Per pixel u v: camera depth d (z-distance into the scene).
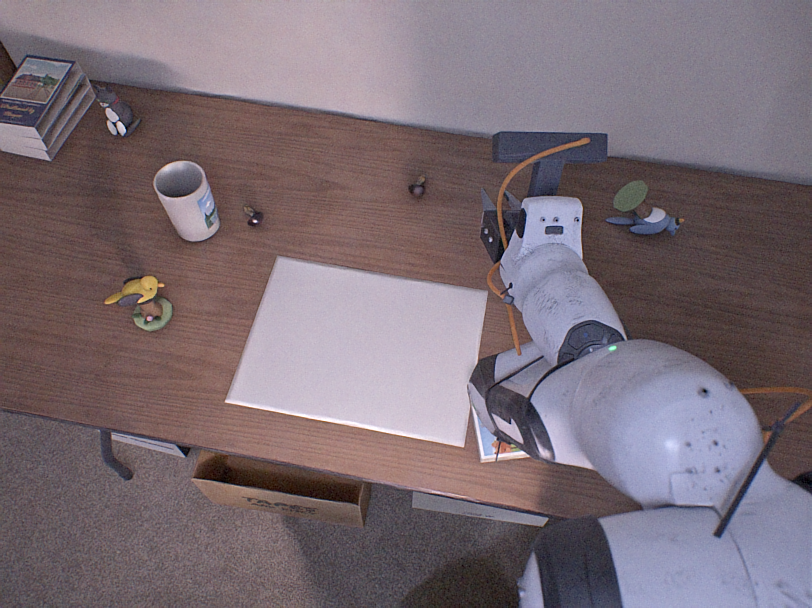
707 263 1.268
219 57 1.411
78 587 1.654
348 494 1.770
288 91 1.454
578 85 1.297
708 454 0.390
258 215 1.276
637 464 0.404
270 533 1.720
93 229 1.295
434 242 1.287
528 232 0.728
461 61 1.301
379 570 1.680
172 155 1.394
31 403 1.111
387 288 1.232
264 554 1.697
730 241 1.294
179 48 1.411
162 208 1.323
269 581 1.664
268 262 1.260
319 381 1.136
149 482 1.786
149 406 1.110
